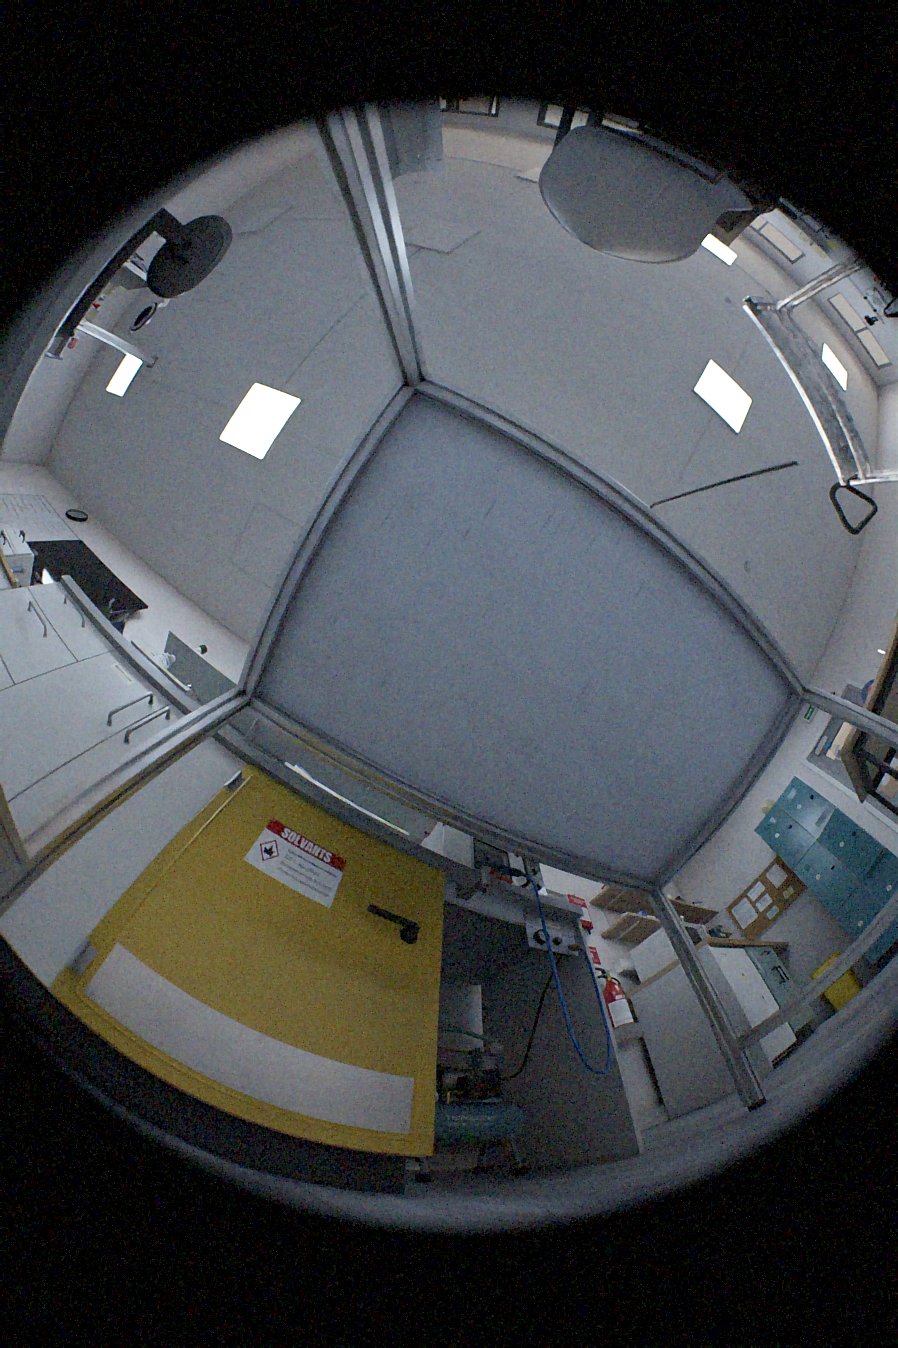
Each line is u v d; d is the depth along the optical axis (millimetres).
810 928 1248
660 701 710
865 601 2030
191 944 316
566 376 1995
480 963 1006
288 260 1512
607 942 1665
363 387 2018
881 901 658
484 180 1135
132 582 1918
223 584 2368
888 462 1575
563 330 1871
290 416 2023
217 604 2406
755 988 787
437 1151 275
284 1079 196
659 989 1088
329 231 1408
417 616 664
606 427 2099
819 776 2010
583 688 701
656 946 1342
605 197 236
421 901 716
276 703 700
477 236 1531
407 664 687
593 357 1934
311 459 2155
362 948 517
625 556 635
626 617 665
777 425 1952
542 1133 296
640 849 819
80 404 1655
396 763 740
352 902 610
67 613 606
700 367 1876
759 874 2068
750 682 702
